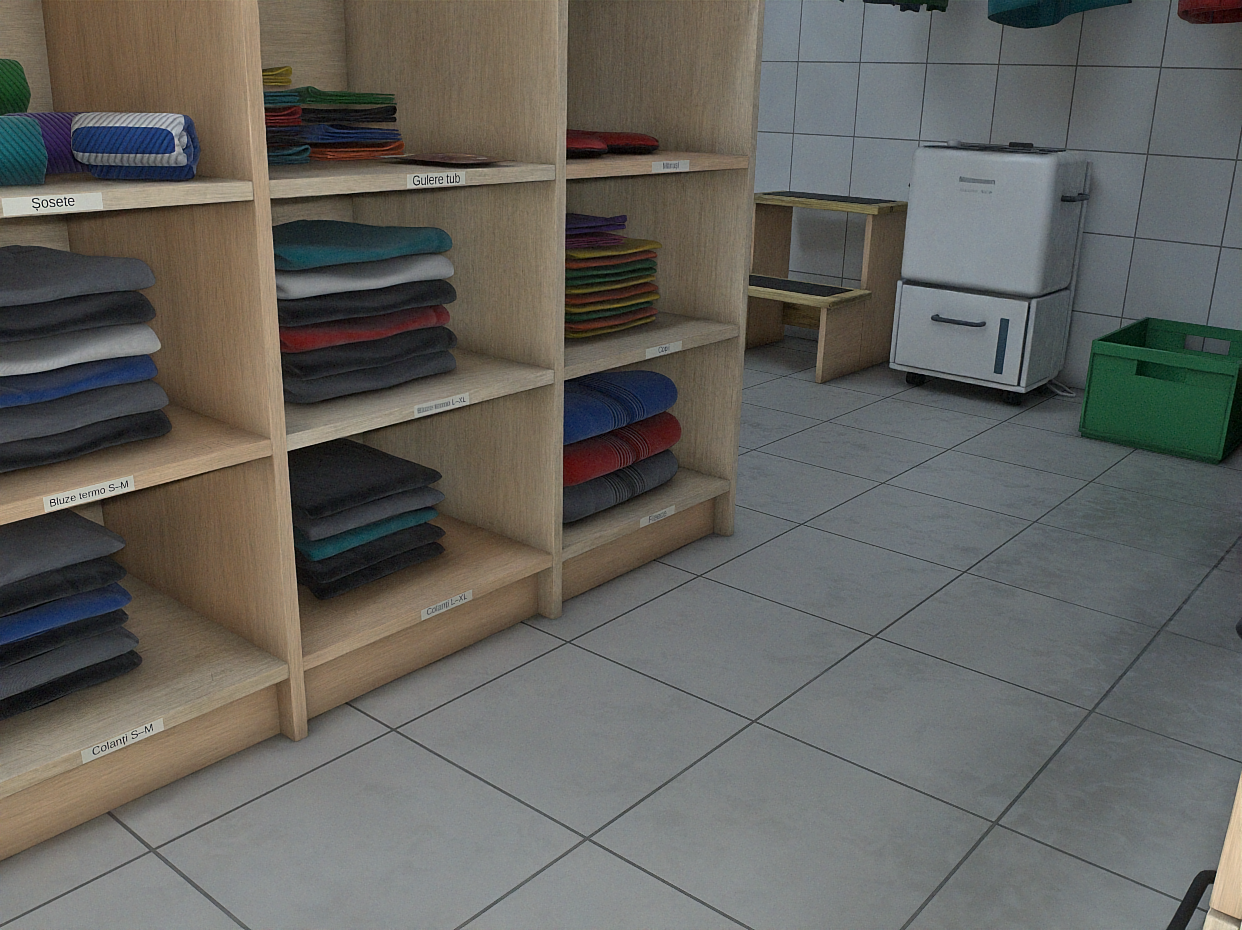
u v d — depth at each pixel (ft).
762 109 11.013
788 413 8.676
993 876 3.565
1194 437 7.766
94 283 3.460
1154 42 8.652
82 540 3.765
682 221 5.959
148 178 3.537
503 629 5.123
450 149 4.955
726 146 5.678
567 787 3.977
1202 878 2.627
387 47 5.067
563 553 5.182
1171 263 8.944
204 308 3.917
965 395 9.337
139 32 3.794
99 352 3.472
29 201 3.052
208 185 3.448
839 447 7.877
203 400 4.064
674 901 3.426
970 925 3.349
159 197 3.336
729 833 3.750
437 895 3.425
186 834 3.665
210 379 3.999
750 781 4.038
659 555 5.950
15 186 3.259
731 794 3.960
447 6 4.770
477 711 4.446
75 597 3.754
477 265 5.011
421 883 3.474
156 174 3.525
